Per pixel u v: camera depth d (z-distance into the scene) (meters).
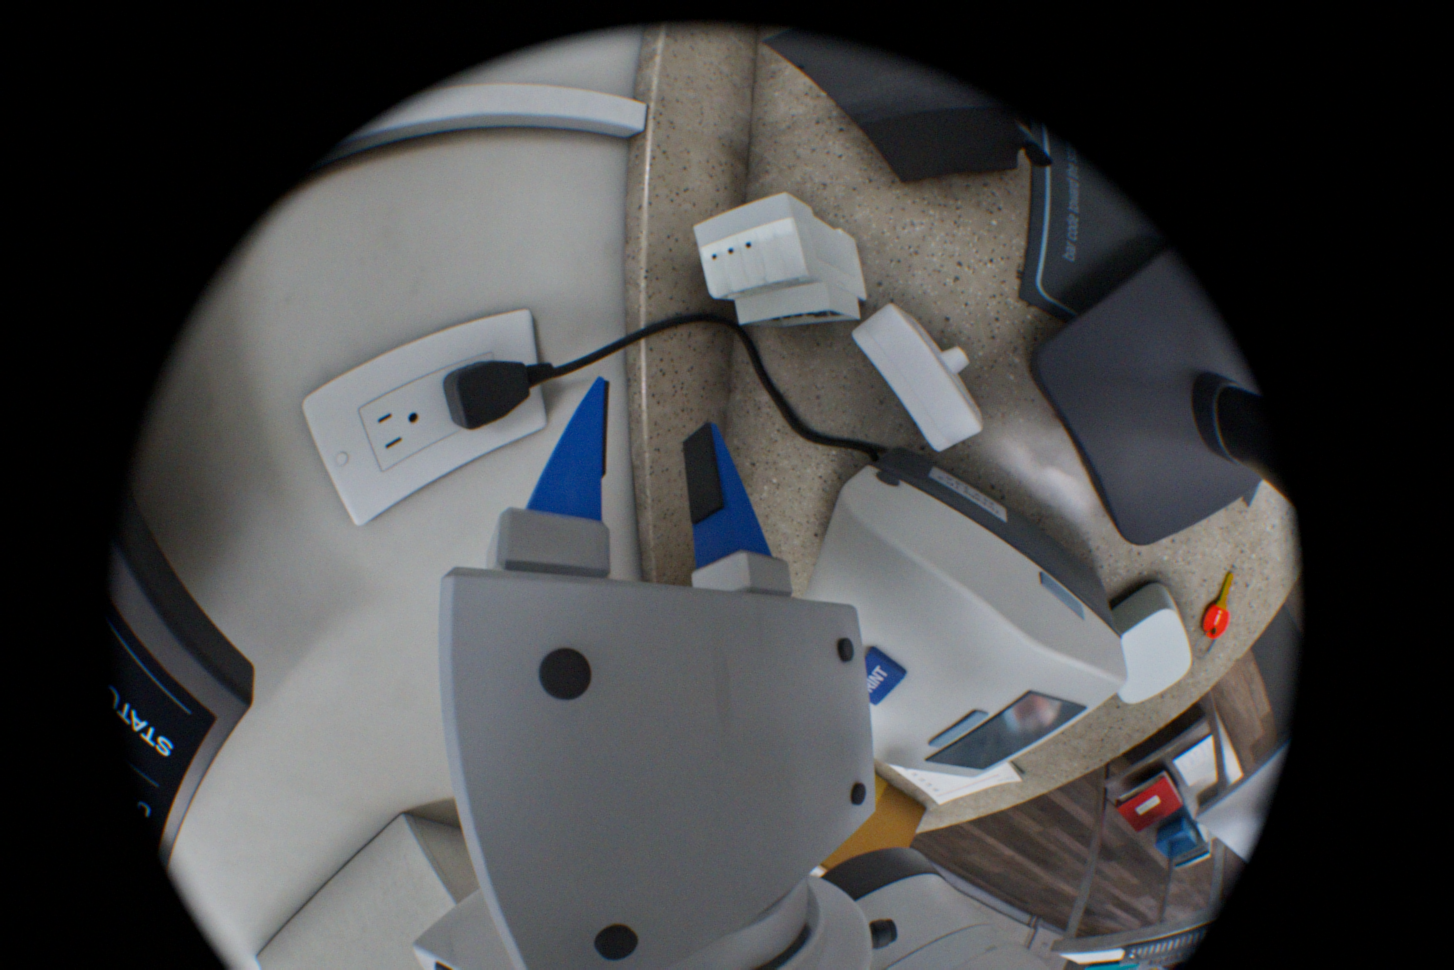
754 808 0.052
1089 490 0.105
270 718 0.081
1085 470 0.102
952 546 0.110
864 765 0.080
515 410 0.140
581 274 0.117
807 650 0.071
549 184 0.061
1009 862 1.456
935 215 0.066
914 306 0.119
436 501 0.140
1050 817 1.058
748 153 0.079
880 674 0.138
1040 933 1.230
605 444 0.072
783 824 0.056
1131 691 0.102
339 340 0.052
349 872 0.137
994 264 0.068
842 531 0.127
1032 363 0.090
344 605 0.116
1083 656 0.078
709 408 0.237
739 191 0.106
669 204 0.095
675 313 0.158
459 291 0.081
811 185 0.087
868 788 0.080
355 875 0.138
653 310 0.147
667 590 0.050
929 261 0.092
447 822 0.259
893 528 0.113
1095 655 0.078
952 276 0.090
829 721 0.072
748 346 0.198
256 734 0.070
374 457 0.094
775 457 0.256
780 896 0.052
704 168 0.081
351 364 0.064
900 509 0.123
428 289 0.069
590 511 0.064
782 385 0.211
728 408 0.253
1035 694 0.093
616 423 0.206
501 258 0.082
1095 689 0.079
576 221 0.088
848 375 0.177
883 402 0.174
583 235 0.098
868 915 0.106
